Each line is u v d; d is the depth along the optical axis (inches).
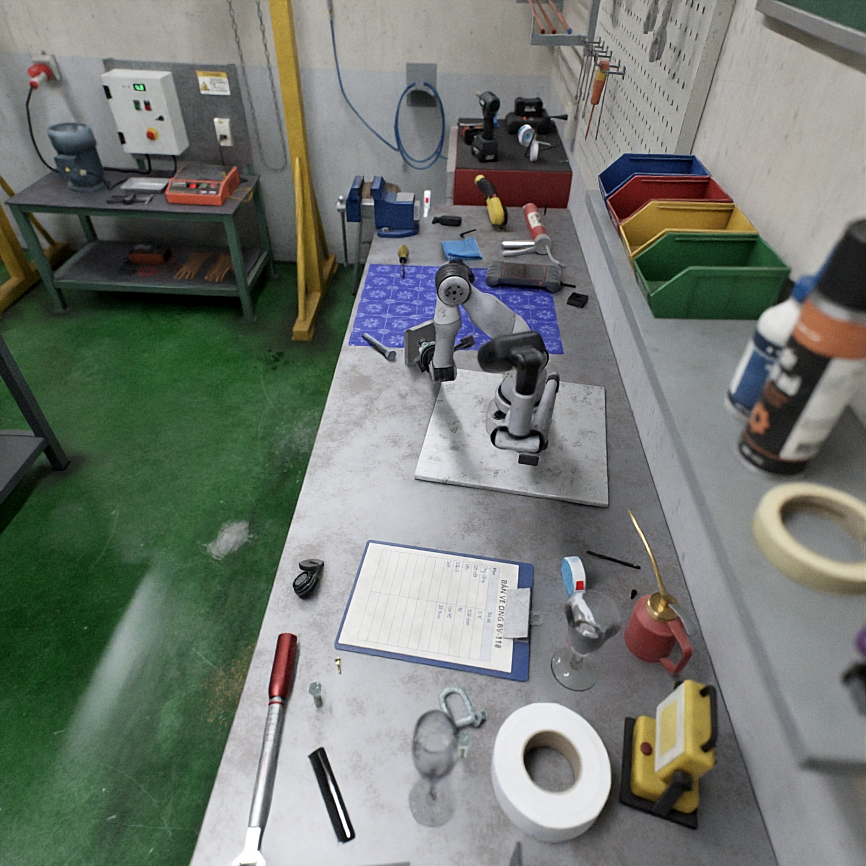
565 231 90.04
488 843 31.97
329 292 144.22
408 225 87.64
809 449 22.68
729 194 40.51
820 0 30.62
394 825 32.49
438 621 41.21
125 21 124.31
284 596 42.70
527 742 33.89
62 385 115.47
